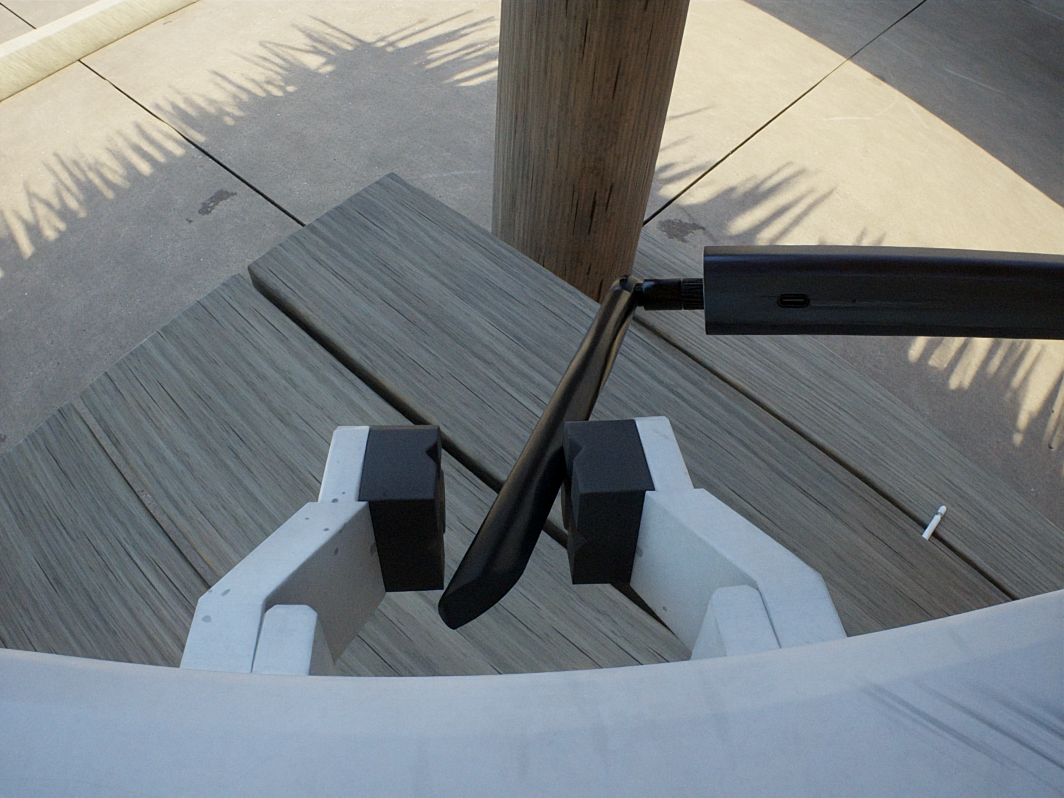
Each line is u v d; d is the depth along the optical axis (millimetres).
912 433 788
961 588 361
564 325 453
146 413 397
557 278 476
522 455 102
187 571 345
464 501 380
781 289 152
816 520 384
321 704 53
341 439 95
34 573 332
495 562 82
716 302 158
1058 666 52
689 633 88
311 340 436
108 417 394
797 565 75
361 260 476
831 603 70
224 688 54
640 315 862
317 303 452
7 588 325
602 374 127
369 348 434
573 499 94
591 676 57
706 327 162
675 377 435
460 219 504
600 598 354
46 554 340
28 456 373
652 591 93
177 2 2240
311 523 81
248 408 404
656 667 58
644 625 346
